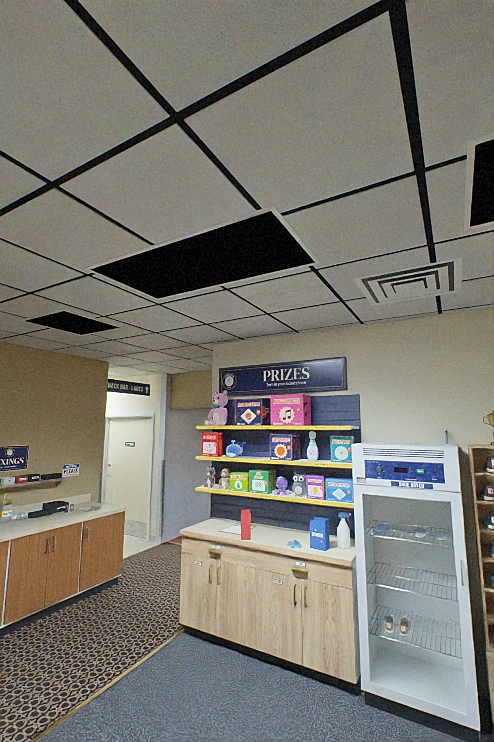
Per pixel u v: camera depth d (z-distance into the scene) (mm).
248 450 3643
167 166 1281
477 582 2607
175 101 1025
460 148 1194
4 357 3956
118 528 4287
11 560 3256
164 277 2220
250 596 2949
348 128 1116
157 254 1924
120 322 3201
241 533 3061
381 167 1283
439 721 2227
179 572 4640
